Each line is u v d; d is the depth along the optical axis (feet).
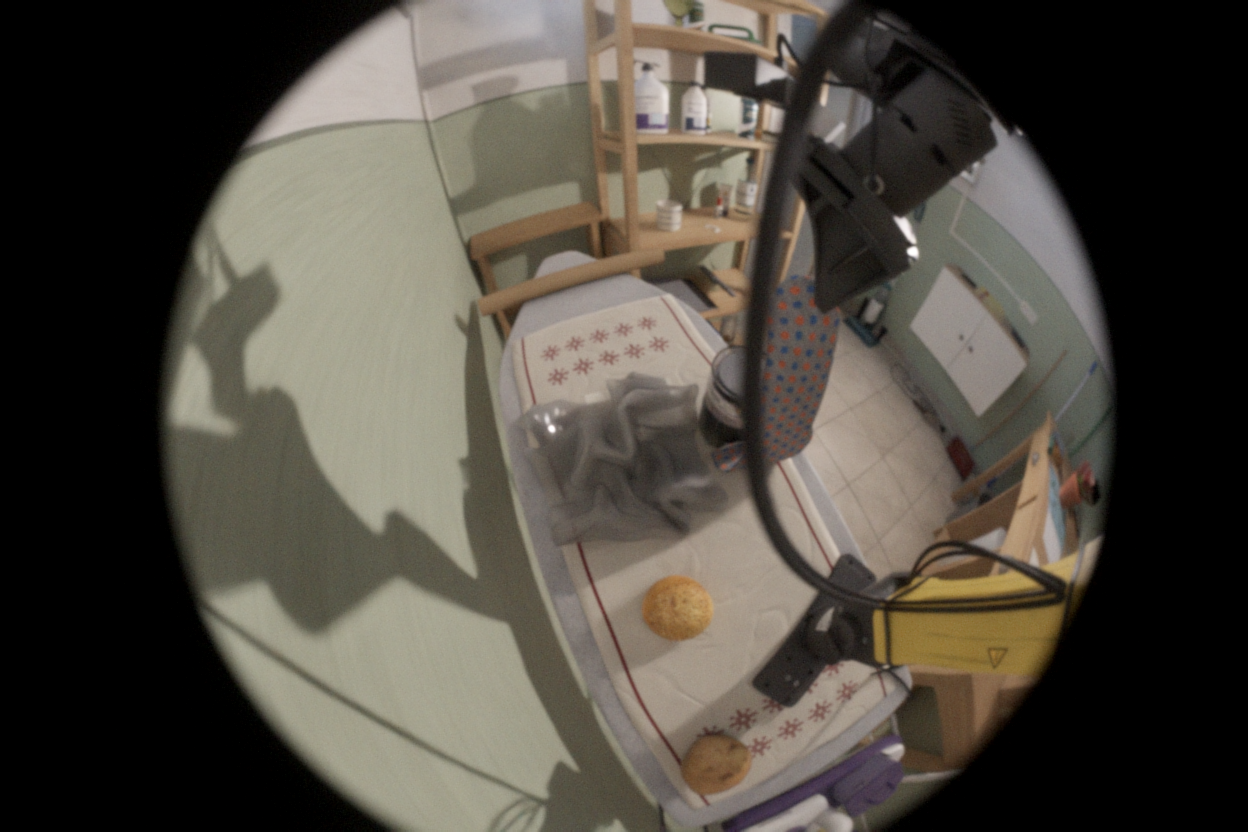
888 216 0.318
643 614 0.911
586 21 0.928
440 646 0.531
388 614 0.422
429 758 0.209
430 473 0.934
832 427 4.602
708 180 3.108
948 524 3.012
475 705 0.485
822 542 1.051
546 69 1.395
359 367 0.631
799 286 0.660
